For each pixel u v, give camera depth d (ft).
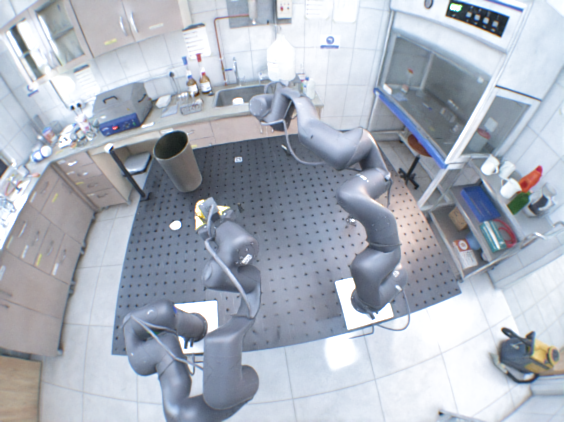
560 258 5.220
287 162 4.324
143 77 5.227
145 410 3.464
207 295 2.800
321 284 2.890
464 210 4.665
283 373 4.205
